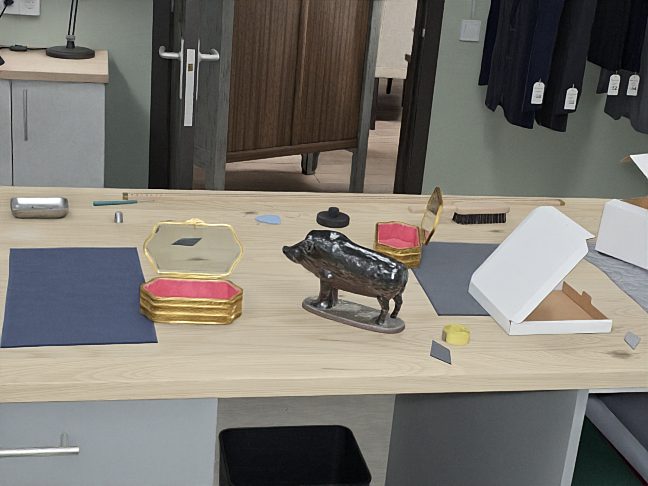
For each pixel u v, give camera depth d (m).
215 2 4.569
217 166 4.762
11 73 3.263
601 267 1.951
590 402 2.070
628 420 1.910
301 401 3.214
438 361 1.504
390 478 2.530
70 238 1.861
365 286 1.576
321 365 1.459
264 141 4.918
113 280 1.689
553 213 1.707
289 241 1.946
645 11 3.667
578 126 4.251
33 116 3.343
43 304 1.575
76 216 1.979
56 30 3.695
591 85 4.198
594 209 2.325
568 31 3.586
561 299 1.775
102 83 3.352
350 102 5.184
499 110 4.154
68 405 1.384
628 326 1.691
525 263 1.673
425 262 1.896
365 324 1.588
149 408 1.410
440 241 2.017
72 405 1.385
